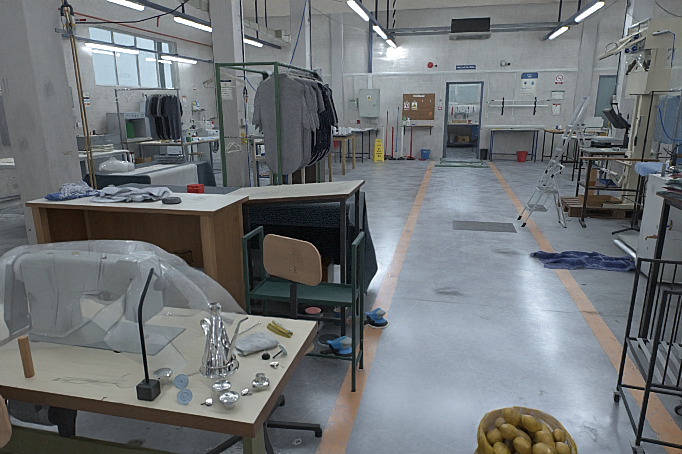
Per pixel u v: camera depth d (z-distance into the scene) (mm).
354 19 13240
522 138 13022
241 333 1538
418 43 13019
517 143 13083
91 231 3060
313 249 2053
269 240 2210
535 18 12232
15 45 3575
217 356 1288
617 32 11901
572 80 12394
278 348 1445
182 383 1241
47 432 1561
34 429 1576
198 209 2431
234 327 1584
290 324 1604
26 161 3817
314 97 4556
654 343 1884
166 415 1157
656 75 5734
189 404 1176
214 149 13420
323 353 2834
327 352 2842
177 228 2929
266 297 2503
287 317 3070
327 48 13603
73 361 1378
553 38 12253
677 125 7439
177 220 2915
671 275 3944
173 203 2559
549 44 12307
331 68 13630
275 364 1343
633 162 6240
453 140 16994
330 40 13529
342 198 2782
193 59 12906
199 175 5855
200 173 5878
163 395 1213
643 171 4588
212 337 1288
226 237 2650
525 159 12665
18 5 3486
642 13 8615
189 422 1146
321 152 5239
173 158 5828
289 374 1350
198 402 1183
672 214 3828
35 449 1581
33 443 1576
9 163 5434
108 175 4933
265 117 4435
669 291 1822
